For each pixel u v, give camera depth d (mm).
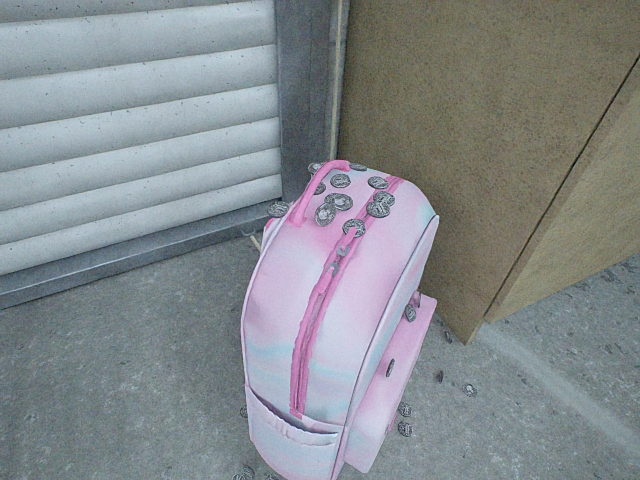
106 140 738
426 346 822
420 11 661
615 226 696
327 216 419
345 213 437
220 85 769
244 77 779
